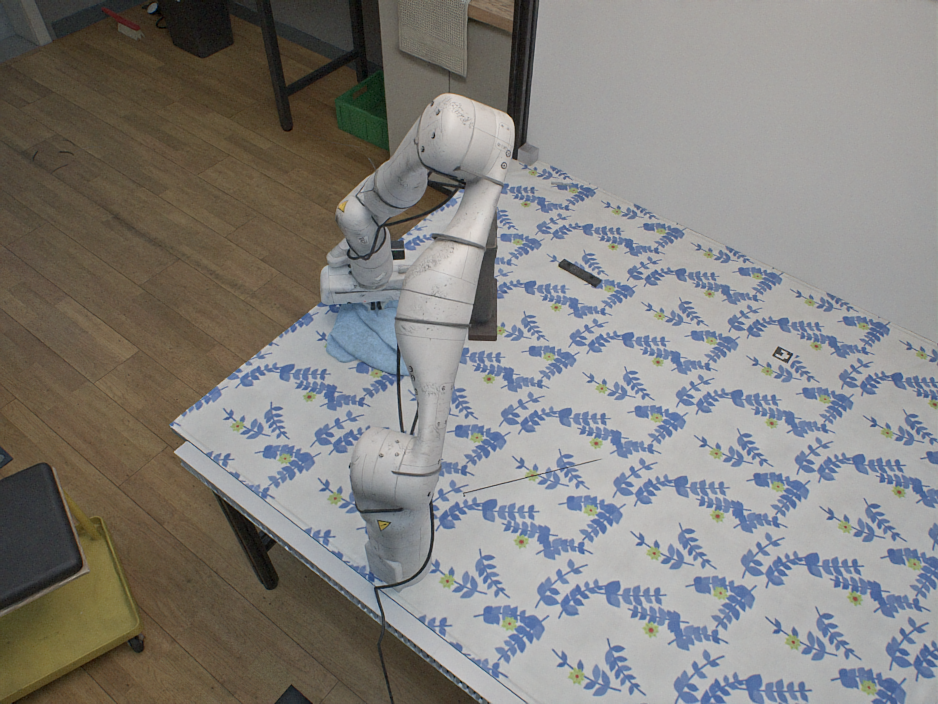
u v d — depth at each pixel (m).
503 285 1.546
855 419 1.358
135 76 3.365
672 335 1.474
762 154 1.460
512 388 1.375
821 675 1.063
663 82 1.492
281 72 2.932
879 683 1.058
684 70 1.448
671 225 1.691
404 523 0.973
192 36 3.391
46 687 1.695
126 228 2.706
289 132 3.126
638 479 1.261
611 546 1.180
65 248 2.627
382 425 1.311
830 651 1.085
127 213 2.759
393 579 1.086
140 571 1.881
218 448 1.268
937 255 1.373
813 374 1.424
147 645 1.765
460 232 0.882
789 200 1.488
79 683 1.704
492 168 0.873
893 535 1.210
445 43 2.232
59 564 1.433
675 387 1.391
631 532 1.197
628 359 1.430
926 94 1.214
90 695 1.688
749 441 1.319
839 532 1.210
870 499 1.252
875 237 1.426
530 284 1.551
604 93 1.593
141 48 3.525
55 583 1.450
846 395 1.394
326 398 1.344
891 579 1.161
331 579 1.147
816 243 1.512
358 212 1.111
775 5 1.270
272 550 1.932
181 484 2.045
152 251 2.633
